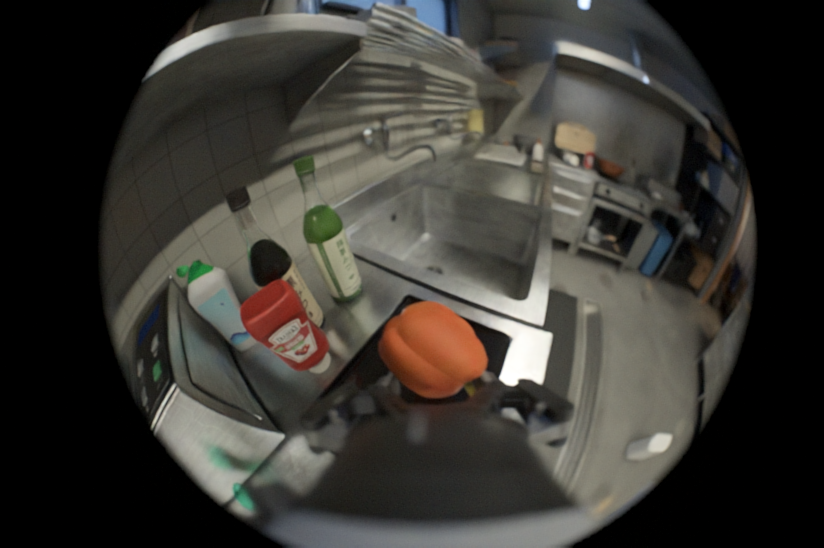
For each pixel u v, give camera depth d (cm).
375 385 11.9
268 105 28.7
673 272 106.9
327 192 53.8
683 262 94.0
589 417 62.1
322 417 6.9
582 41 80.4
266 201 37.9
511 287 72.6
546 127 160.5
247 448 9.1
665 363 58.5
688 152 62.0
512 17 98.7
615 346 88.6
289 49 14.1
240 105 22.8
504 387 11.1
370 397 11.1
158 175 10.8
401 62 56.7
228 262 31.8
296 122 37.2
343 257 33.4
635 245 119.7
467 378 13.0
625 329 95.8
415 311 15.1
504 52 98.6
